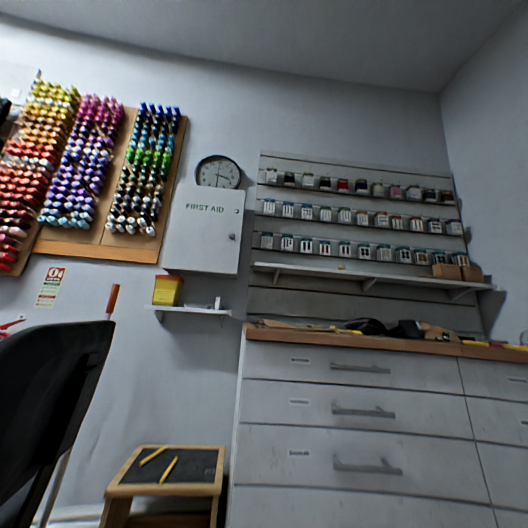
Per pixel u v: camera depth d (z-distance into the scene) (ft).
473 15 4.421
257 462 1.871
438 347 2.213
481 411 2.153
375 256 4.229
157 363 3.439
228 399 3.395
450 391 2.174
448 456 2.025
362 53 4.984
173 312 3.664
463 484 1.982
